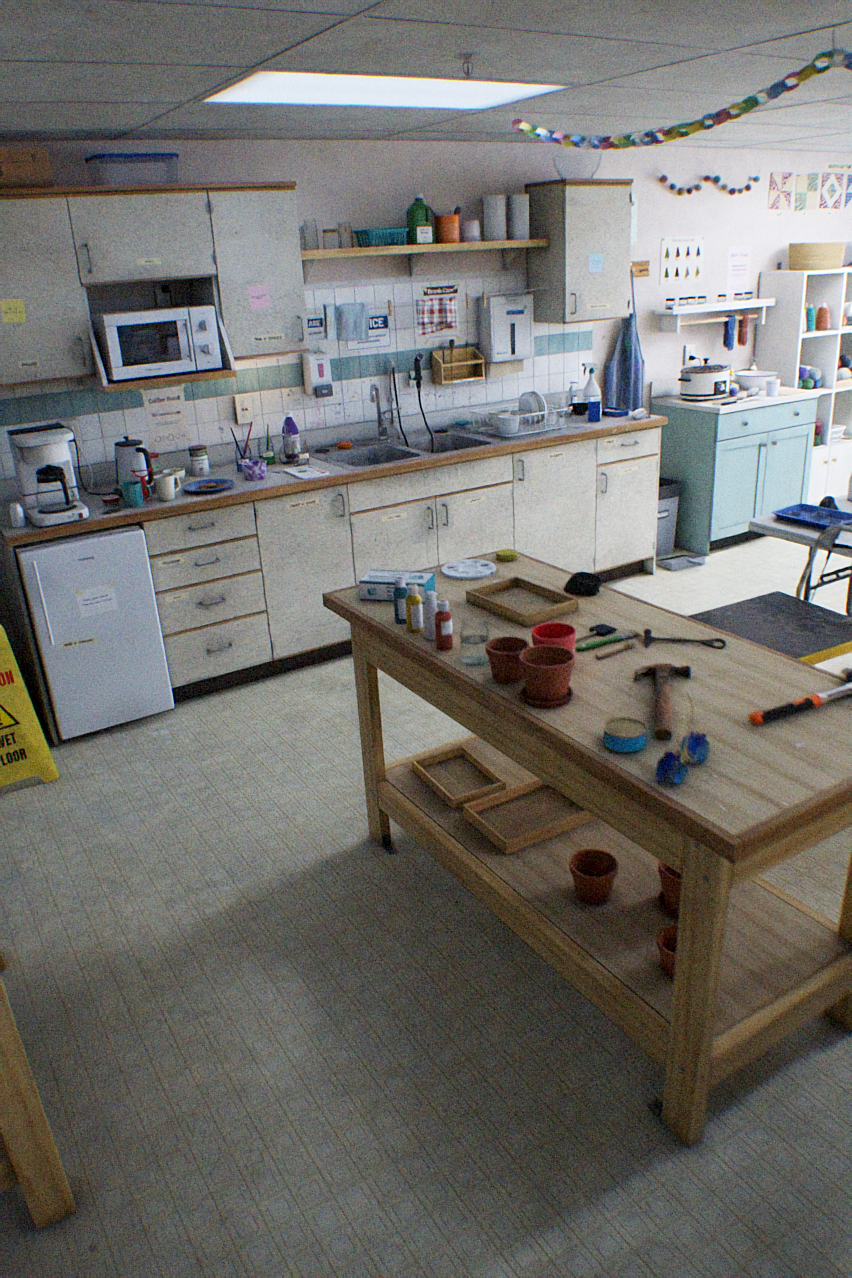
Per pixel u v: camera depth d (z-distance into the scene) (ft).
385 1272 5.748
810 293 19.828
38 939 8.873
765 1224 5.889
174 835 10.418
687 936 5.890
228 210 12.328
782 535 11.835
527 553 15.848
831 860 9.371
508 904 7.855
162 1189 6.356
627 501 16.704
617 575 17.534
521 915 7.707
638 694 6.826
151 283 13.121
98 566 11.905
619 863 8.212
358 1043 7.513
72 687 12.220
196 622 13.048
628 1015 6.698
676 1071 6.354
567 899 7.798
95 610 12.062
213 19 6.558
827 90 11.110
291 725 12.742
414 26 7.155
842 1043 7.217
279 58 7.979
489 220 15.198
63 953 8.674
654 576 17.585
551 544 16.069
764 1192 6.098
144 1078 7.271
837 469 20.824
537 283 16.157
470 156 15.078
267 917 9.034
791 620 9.873
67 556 11.657
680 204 17.672
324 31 7.115
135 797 11.208
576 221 15.280
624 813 6.144
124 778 11.639
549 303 16.024
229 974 8.325
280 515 13.216
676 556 18.586
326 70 8.650
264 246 12.734
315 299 14.450
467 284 15.772
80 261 11.575
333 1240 5.963
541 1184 6.263
